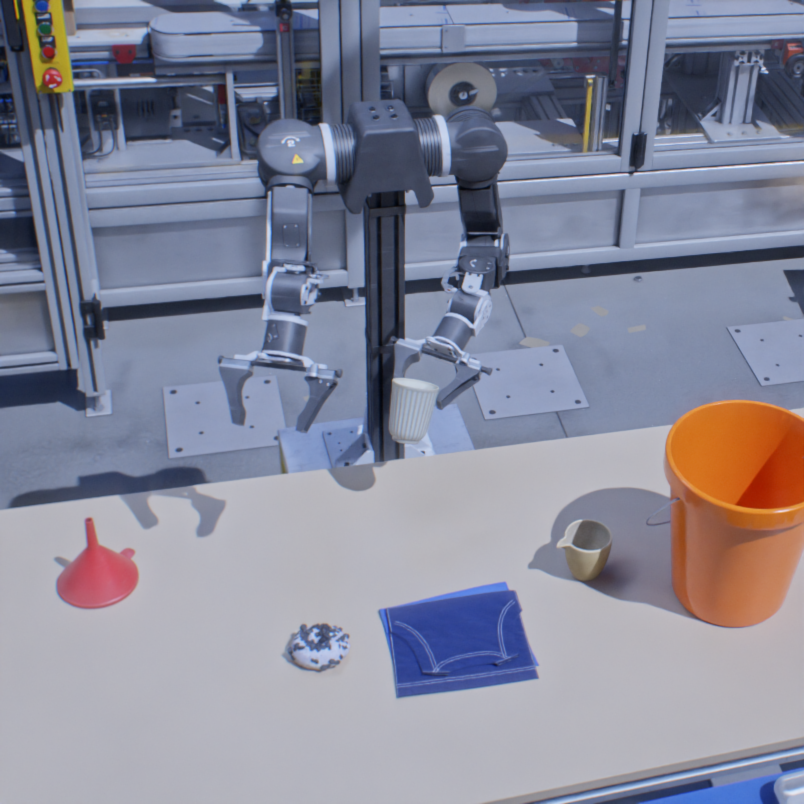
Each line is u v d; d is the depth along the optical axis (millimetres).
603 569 2367
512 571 2340
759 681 2212
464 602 2258
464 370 2377
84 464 3471
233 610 2208
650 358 4069
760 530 2139
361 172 2409
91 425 3585
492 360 3973
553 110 4365
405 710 2093
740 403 2308
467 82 4196
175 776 1962
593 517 2463
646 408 3886
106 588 2183
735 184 4322
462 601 2258
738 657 2246
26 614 2157
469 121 2472
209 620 2187
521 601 2290
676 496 2194
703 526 2164
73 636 2134
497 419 3779
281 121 2384
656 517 2481
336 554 2326
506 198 4092
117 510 2350
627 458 2596
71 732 1999
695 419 2284
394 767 2013
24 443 3506
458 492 2475
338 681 2122
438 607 2245
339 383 3825
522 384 3903
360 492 2448
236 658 2135
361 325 4041
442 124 2458
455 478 2503
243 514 2375
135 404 3667
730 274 4464
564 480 2530
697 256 4526
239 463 3535
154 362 3809
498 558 2360
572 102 4581
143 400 3682
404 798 1974
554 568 2356
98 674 2084
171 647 2138
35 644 2114
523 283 4298
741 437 2340
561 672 2183
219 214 3810
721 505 2108
